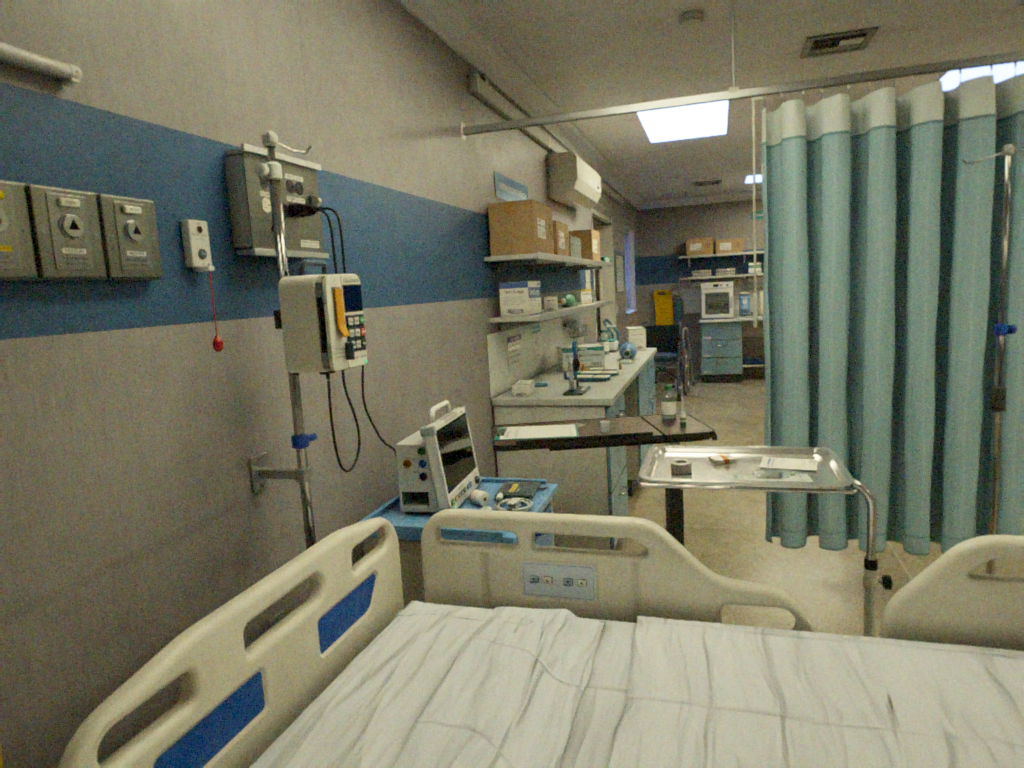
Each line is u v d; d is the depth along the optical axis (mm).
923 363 2487
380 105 2233
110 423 1224
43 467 1101
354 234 2061
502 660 1207
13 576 1051
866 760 1004
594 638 1380
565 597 1570
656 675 1252
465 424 2235
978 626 1311
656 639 1378
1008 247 2438
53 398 1119
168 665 966
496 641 1266
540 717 1128
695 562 1469
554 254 3442
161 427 1336
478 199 3142
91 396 1188
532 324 4002
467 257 2992
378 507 2181
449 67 2821
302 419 1556
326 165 1918
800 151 2509
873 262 2495
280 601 1689
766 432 2744
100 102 1213
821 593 2941
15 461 1057
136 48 1290
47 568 1105
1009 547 1275
